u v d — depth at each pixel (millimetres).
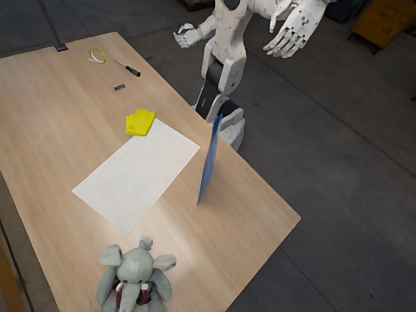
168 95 1099
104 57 1112
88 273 627
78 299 591
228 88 1141
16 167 767
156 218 746
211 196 825
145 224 729
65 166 799
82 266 634
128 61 1201
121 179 805
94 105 984
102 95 1027
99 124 930
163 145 921
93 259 649
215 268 688
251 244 748
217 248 723
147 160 868
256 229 781
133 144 900
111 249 518
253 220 798
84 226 695
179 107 1064
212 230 754
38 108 925
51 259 632
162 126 979
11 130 846
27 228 667
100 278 625
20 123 870
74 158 822
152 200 779
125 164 842
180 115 1035
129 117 968
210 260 699
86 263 640
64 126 896
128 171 828
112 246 549
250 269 703
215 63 1116
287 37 525
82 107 967
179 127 992
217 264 695
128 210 746
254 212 816
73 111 946
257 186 882
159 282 583
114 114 974
